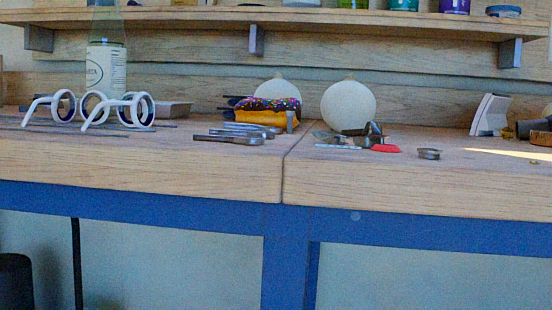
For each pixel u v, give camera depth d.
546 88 1.025
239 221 0.513
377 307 1.158
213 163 0.435
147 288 1.246
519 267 1.091
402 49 1.041
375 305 1.158
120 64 0.696
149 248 1.228
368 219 0.492
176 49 1.118
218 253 1.200
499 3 0.994
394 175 0.412
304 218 0.502
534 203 0.397
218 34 1.098
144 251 1.231
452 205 0.408
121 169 0.450
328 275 1.165
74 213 0.542
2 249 1.302
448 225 0.480
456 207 0.408
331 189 0.422
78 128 0.603
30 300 0.988
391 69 1.051
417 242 0.487
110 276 1.258
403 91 1.054
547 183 0.393
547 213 0.396
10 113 0.854
